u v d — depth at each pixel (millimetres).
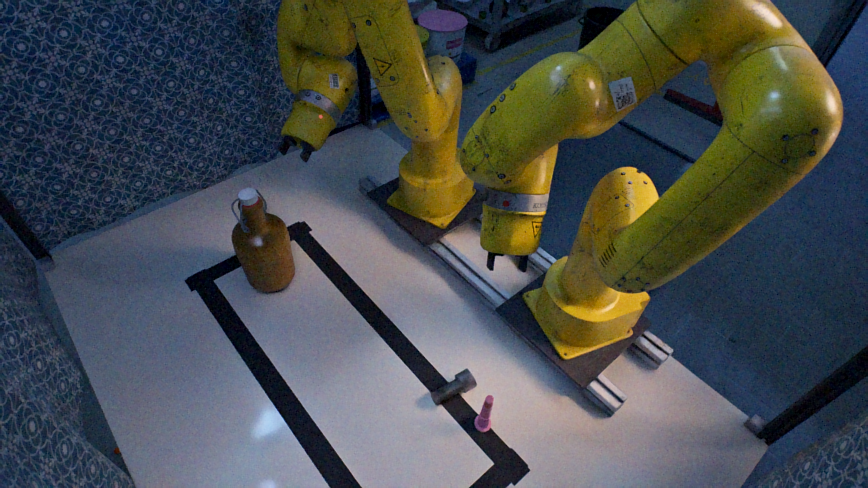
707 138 2784
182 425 688
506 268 904
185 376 738
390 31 605
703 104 2639
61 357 681
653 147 2626
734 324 1933
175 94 872
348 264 896
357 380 745
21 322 606
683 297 2014
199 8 827
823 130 373
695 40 428
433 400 721
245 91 953
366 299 845
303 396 724
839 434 499
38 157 796
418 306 840
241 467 654
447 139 828
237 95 956
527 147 494
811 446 562
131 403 706
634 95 475
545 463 673
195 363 753
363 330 804
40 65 724
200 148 964
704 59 455
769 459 1582
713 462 682
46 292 1911
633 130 2722
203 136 953
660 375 769
